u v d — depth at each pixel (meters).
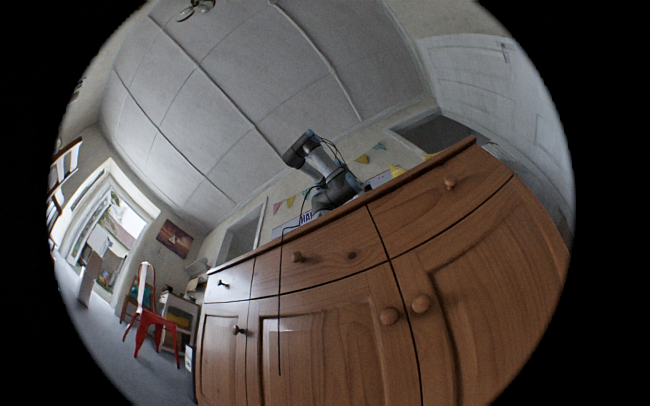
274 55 1.046
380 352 0.173
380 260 0.291
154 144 1.407
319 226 0.456
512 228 0.116
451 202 0.251
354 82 1.300
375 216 0.365
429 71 0.801
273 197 1.825
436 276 0.204
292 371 0.212
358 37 0.899
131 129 1.065
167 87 0.942
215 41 0.757
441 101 0.961
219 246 1.934
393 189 0.378
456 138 1.658
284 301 0.357
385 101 1.434
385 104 1.461
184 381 0.294
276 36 0.881
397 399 0.083
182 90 1.060
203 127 1.474
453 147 0.296
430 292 0.190
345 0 0.519
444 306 0.162
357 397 0.120
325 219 0.441
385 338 0.185
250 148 1.777
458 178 0.263
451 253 0.202
